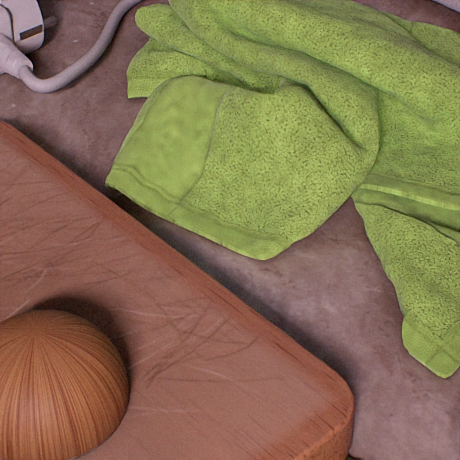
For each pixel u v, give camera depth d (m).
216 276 0.472
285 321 0.451
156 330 0.418
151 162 0.516
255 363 0.404
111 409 0.375
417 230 0.468
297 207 0.486
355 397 0.420
